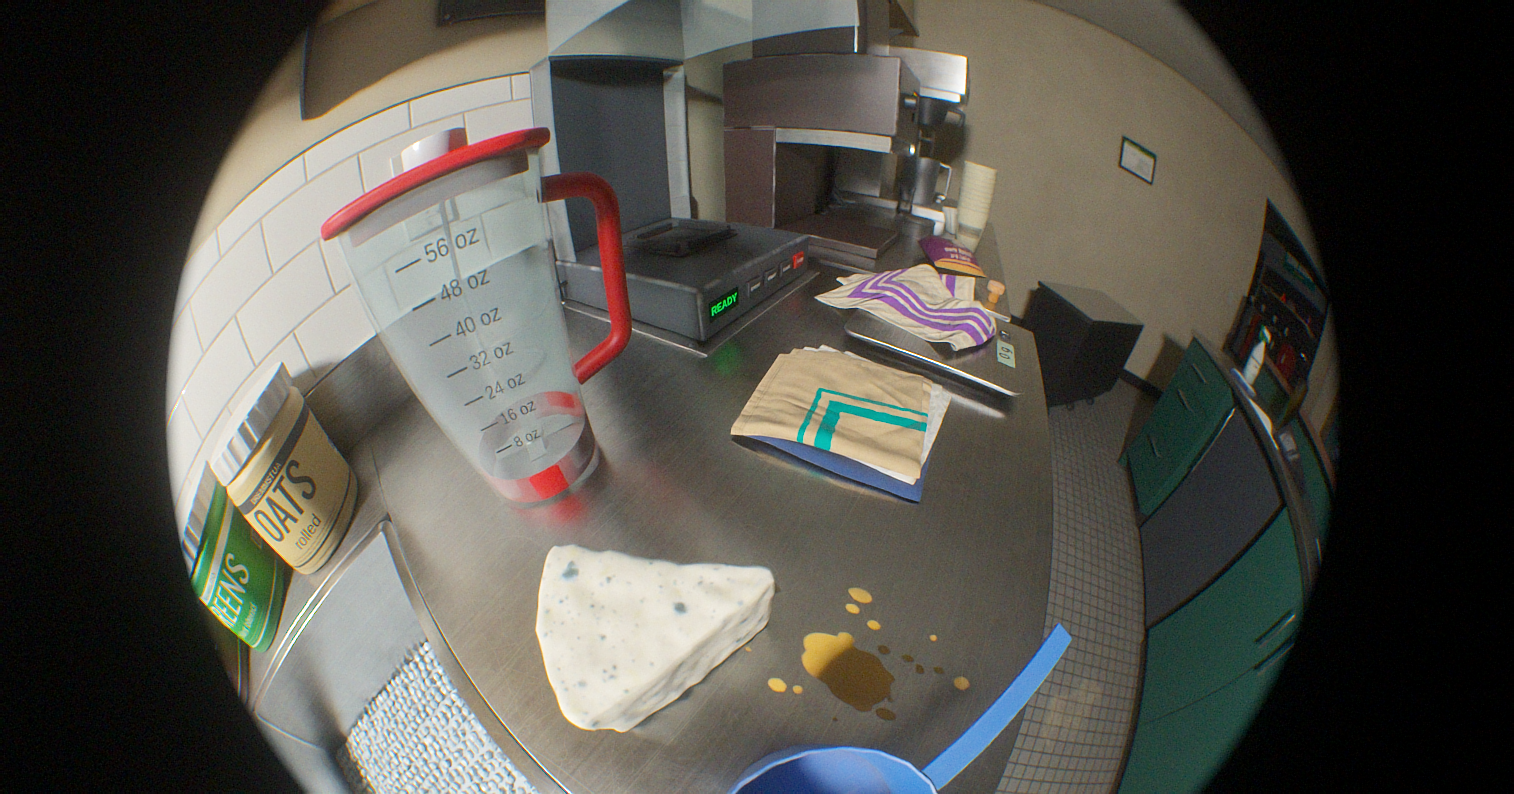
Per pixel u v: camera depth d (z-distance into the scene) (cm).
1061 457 140.1
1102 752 38.4
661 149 53.1
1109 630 73.3
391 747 12.2
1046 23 79.7
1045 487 24.5
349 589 15.9
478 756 16.6
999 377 33.2
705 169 68.4
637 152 49.4
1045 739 53.2
